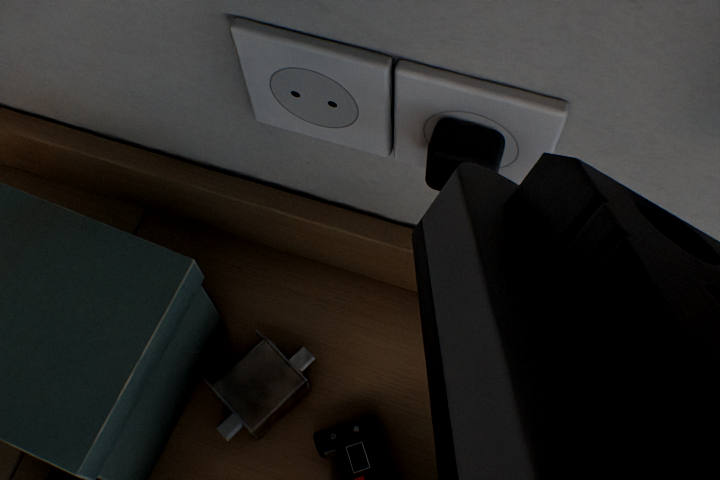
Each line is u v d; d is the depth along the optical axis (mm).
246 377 525
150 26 421
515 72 352
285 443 535
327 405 545
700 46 301
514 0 313
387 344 562
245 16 384
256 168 533
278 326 571
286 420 542
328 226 526
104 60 472
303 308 576
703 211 399
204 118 494
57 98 542
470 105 371
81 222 478
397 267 546
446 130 377
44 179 631
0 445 543
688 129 347
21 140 575
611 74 332
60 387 435
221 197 542
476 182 59
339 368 556
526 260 51
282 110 434
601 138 374
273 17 377
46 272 465
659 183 390
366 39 368
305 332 568
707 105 329
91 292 458
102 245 471
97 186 607
